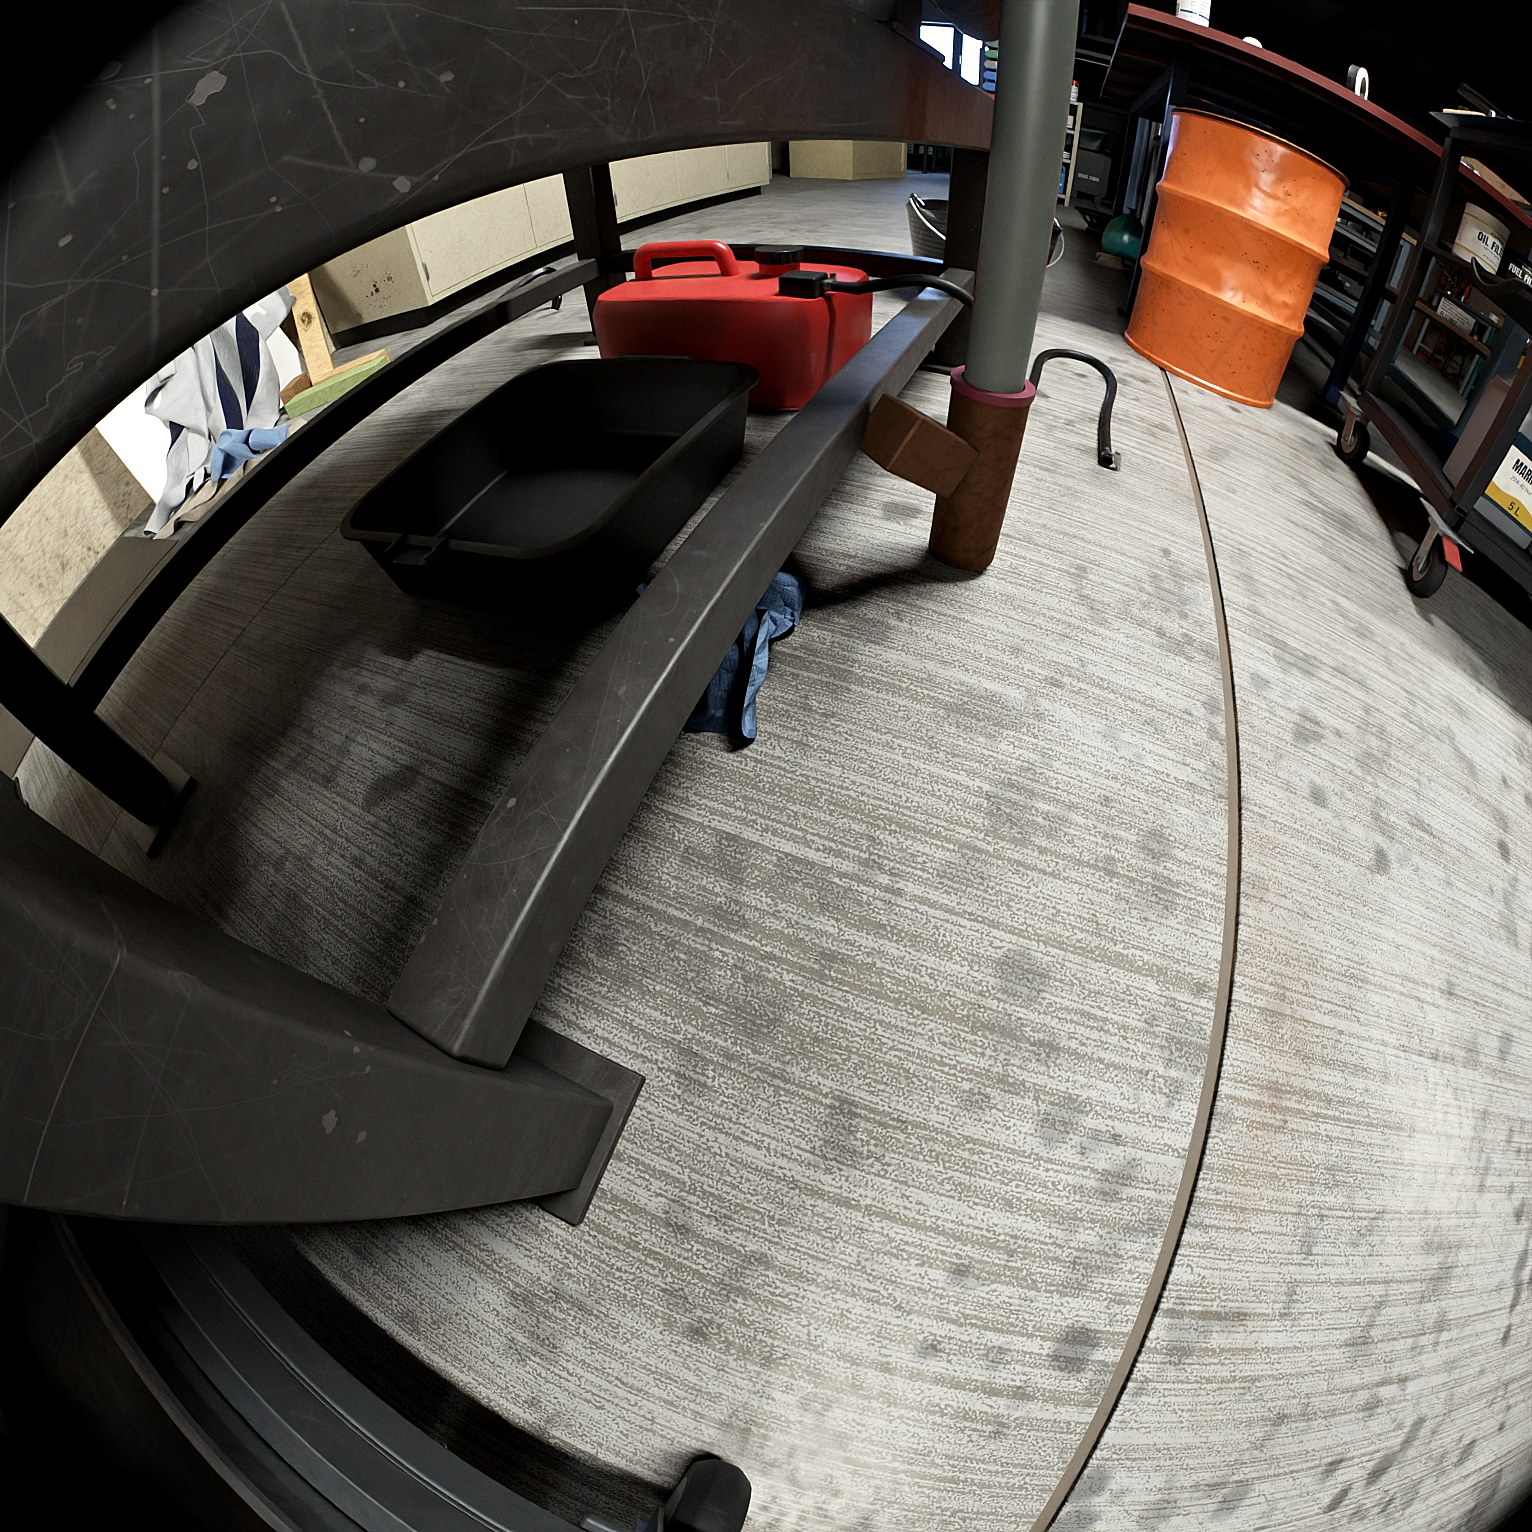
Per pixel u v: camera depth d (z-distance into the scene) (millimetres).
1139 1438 202
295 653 541
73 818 446
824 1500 203
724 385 610
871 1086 339
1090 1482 190
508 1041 212
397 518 550
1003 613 520
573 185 637
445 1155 166
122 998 57
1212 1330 235
